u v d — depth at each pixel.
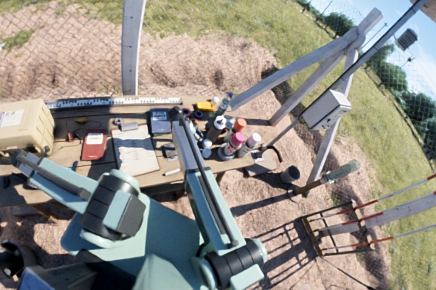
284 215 1.996
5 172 0.360
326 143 2.008
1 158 0.343
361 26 1.422
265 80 1.801
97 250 0.324
